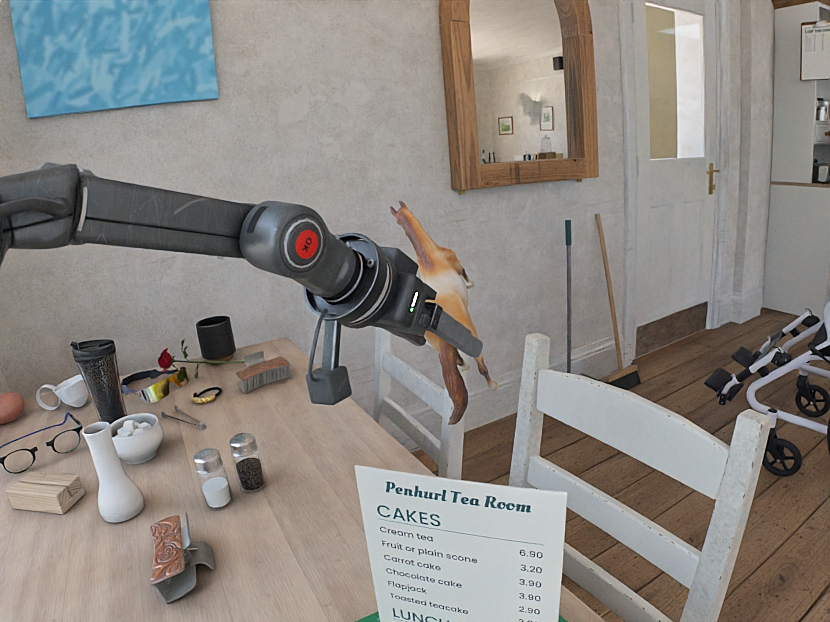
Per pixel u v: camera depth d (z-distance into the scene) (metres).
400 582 0.389
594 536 1.550
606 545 1.504
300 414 0.910
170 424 0.895
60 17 1.213
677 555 0.568
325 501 0.665
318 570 0.542
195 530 0.613
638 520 0.621
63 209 0.231
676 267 2.823
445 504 0.350
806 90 2.850
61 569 0.540
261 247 0.319
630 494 1.726
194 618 0.477
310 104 1.661
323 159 1.726
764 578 1.274
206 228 0.318
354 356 1.943
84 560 0.556
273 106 1.604
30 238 0.225
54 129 1.307
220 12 1.454
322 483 0.705
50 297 1.395
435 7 1.792
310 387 0.381
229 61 1.504
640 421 0.612
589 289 2.486
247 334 1.727
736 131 2.888
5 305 1.335
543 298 2.346
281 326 1.781
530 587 0.348
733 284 3.188
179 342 1.618
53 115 1.277
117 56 1.309
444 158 1.949
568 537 1.561
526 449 0.787
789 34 2.846
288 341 1.288
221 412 0.933
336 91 1.693
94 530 0.611
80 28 1.244
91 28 1.258
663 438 0.583
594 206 2.389
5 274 1.320
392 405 1.256
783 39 2.887
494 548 0.347
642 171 2.516
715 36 2.626
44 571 0.536
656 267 2.733
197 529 0.615
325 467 0.744
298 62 1.608
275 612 0.485
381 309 0.394
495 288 2.198
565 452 2.032
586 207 2.364
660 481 1.770
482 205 2.078
